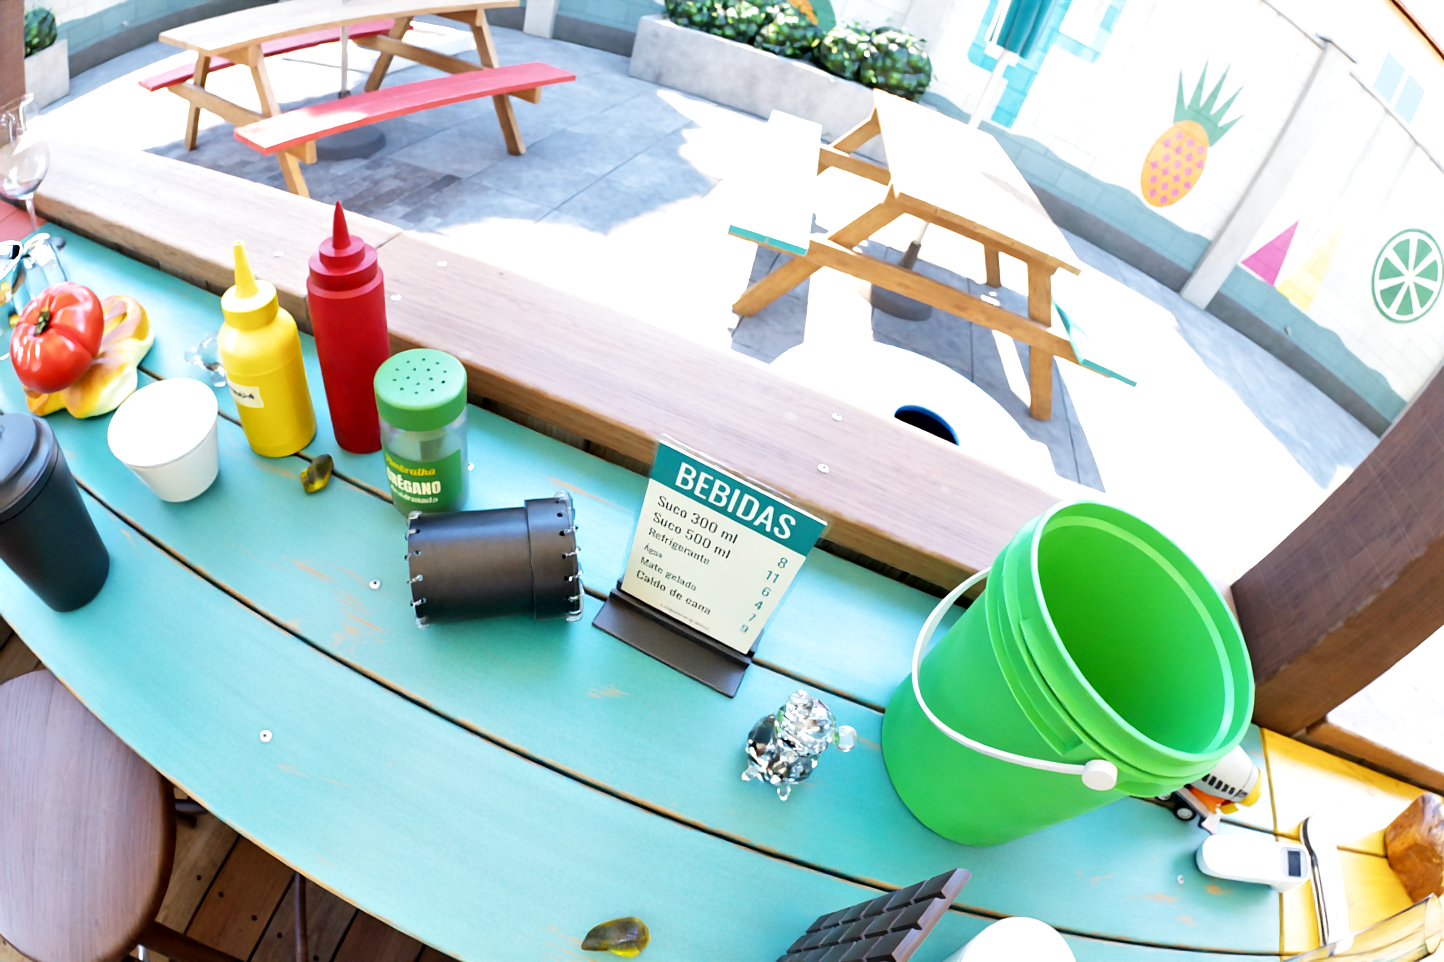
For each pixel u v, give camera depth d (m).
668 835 0.366
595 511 0.517
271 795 0.310
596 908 0.326
